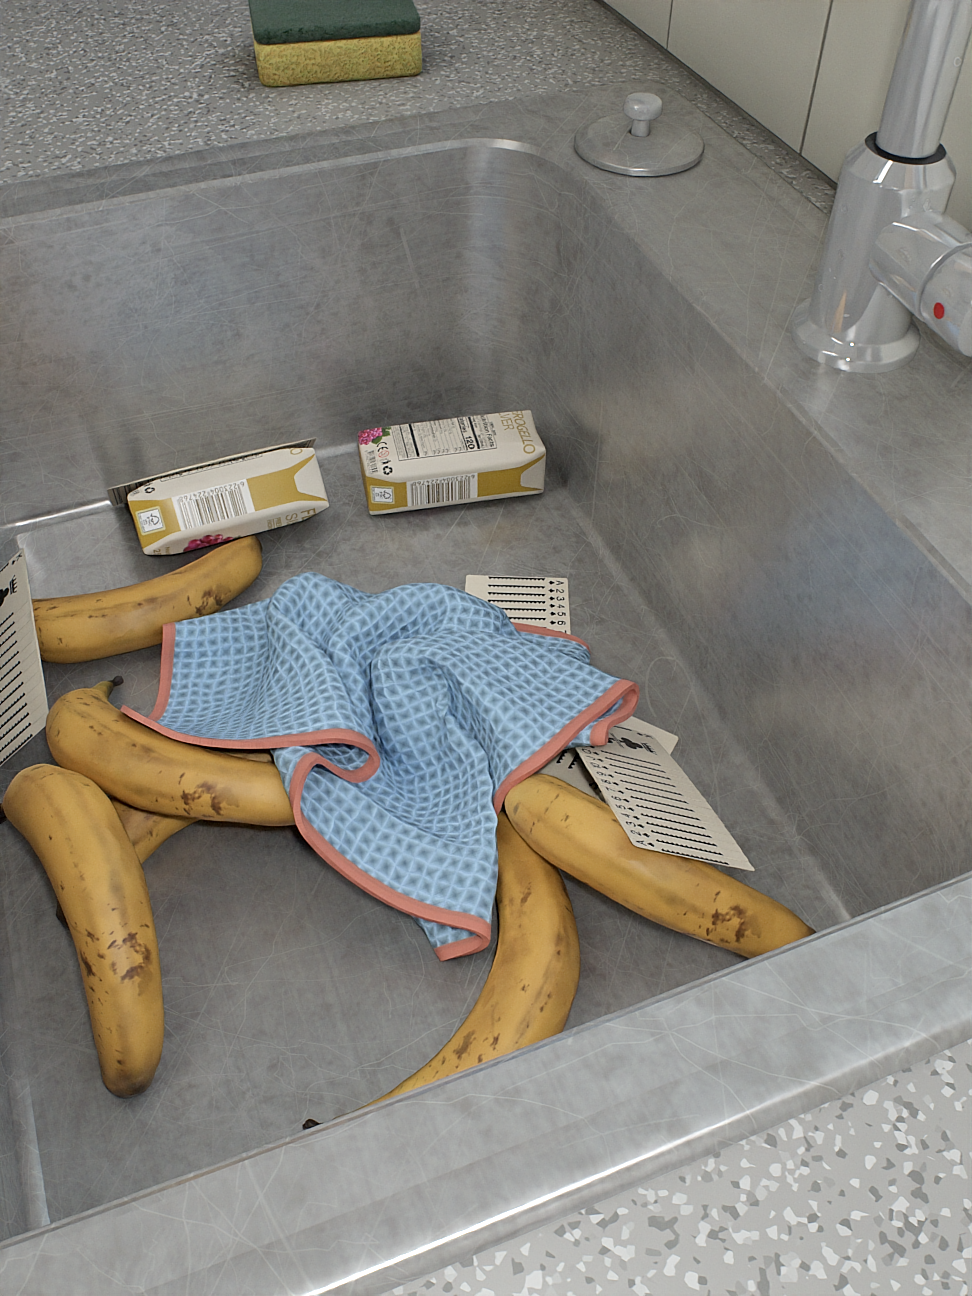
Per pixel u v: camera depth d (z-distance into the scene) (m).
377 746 0.533
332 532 0.644
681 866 0.435
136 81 0.648
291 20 0.628
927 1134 0.262
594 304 0.583
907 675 0.416
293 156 0.579
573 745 0.492
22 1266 0.238
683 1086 0.266
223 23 0.709
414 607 0.550
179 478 0.600
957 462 0.421
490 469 0.635
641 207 0.547
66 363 0.593
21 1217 0.394
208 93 0.637
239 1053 0.445
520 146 0.593
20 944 0.474
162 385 0.623
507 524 0.650
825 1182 0.254
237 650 0.573
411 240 0.621
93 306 0.579
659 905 0.434
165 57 0.672
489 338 0.673
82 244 0.556
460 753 0.502
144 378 0.616
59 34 0.697
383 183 0.593
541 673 0.518
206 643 0.566
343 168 0.580
